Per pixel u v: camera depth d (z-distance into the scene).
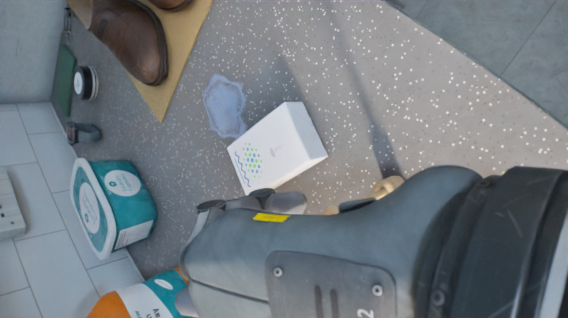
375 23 0.318
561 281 0.058
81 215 0.604
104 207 0.527
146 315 0.471
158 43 0.509
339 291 0.097
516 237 0.065
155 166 0.585
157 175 0.585
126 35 0.515
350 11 0.333
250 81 0.426
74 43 0.768
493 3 1.004
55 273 0.591
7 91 0.820
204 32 0.469
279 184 0.409
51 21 0.786
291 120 0.353
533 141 0.249
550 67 0.930
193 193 0.525
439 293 0.073
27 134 0.798
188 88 0.504
